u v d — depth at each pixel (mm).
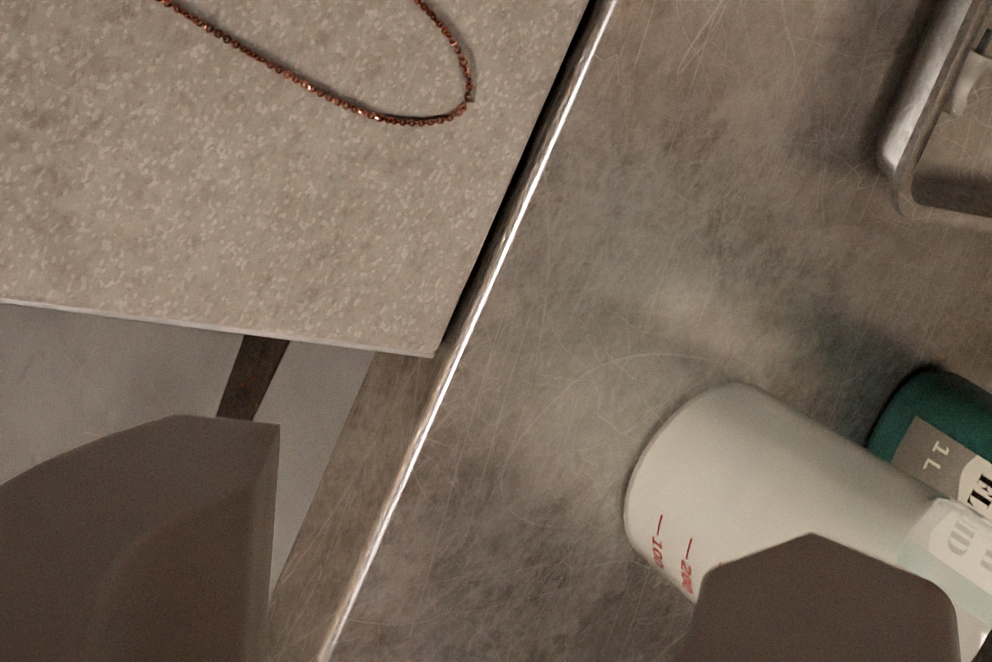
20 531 202
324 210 749
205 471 225
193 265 724
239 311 745
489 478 866
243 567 225
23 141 661
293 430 930
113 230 697
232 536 221
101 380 1021
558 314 848
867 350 990
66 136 670
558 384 867
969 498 980
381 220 767
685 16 817
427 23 740
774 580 218
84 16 655
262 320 754
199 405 973
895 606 218
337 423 913
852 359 986
